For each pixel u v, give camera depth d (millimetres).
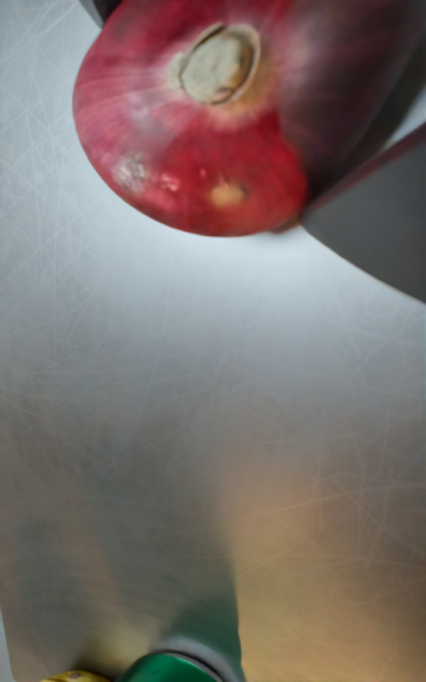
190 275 91
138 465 125
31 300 138
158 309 102
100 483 142
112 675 179
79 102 57
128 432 124
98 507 147
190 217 58
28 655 255
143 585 140
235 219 53
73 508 159
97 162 62
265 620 98
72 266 119
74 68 87
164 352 105
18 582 220
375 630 74
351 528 72
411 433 59
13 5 91
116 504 139
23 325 145
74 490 154
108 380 124
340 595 78
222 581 109
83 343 127
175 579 126
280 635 94
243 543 100
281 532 89
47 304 133
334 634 81
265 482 90
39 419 157
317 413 74
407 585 67
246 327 83
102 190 100
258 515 94
